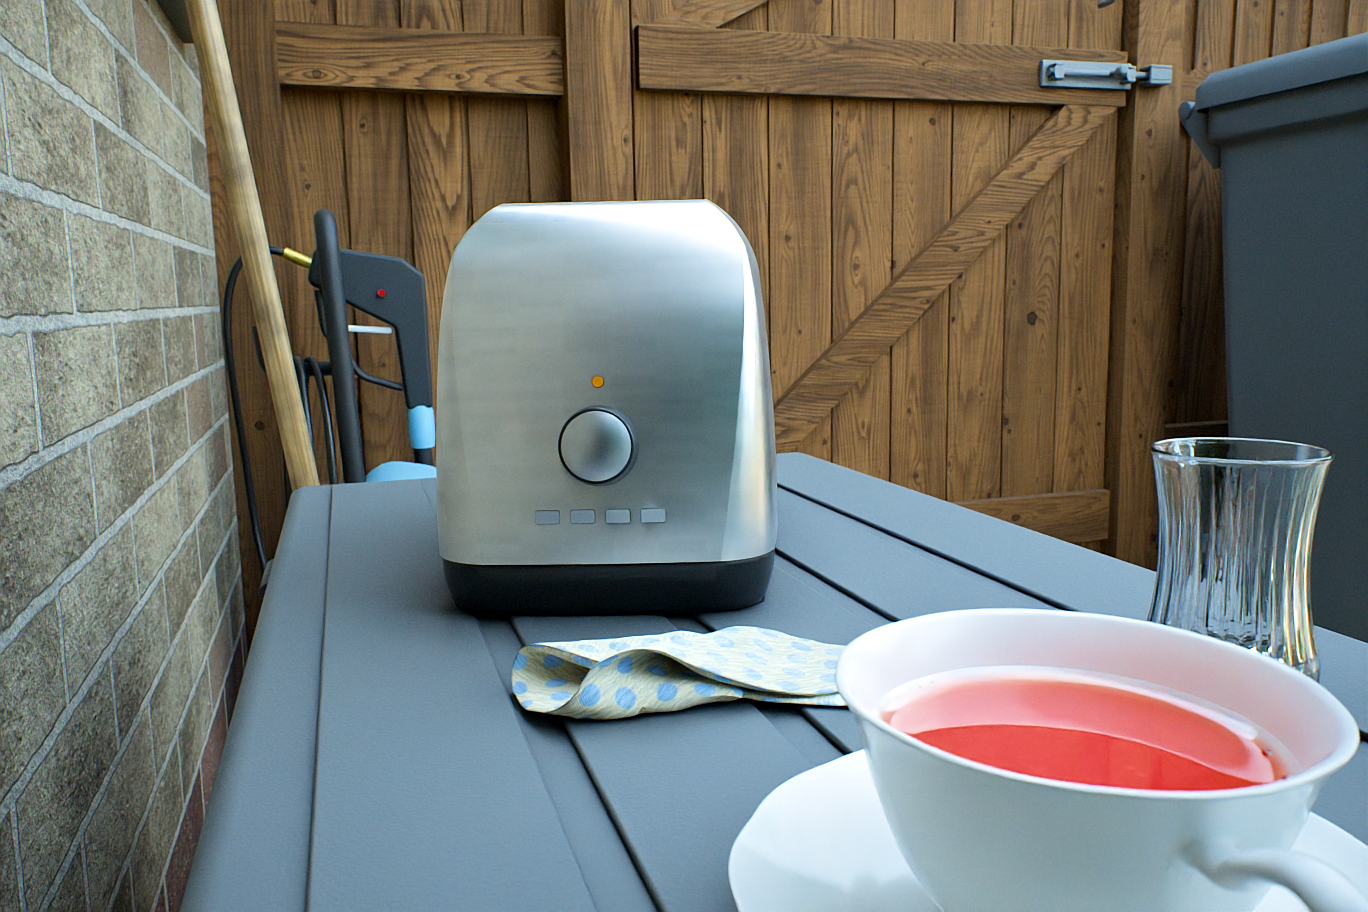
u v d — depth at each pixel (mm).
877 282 1921
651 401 477
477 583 488
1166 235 2061
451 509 485
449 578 499
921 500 751
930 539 635
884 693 256
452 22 1689
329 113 1651
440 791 325
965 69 1891
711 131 1790
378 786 329
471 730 369
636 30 1714
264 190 1563
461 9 1692
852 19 1840
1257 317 1801
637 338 478
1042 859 192
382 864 284
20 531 578
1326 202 1655
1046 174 1972
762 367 486
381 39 1614
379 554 625
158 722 919
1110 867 188
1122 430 2090
